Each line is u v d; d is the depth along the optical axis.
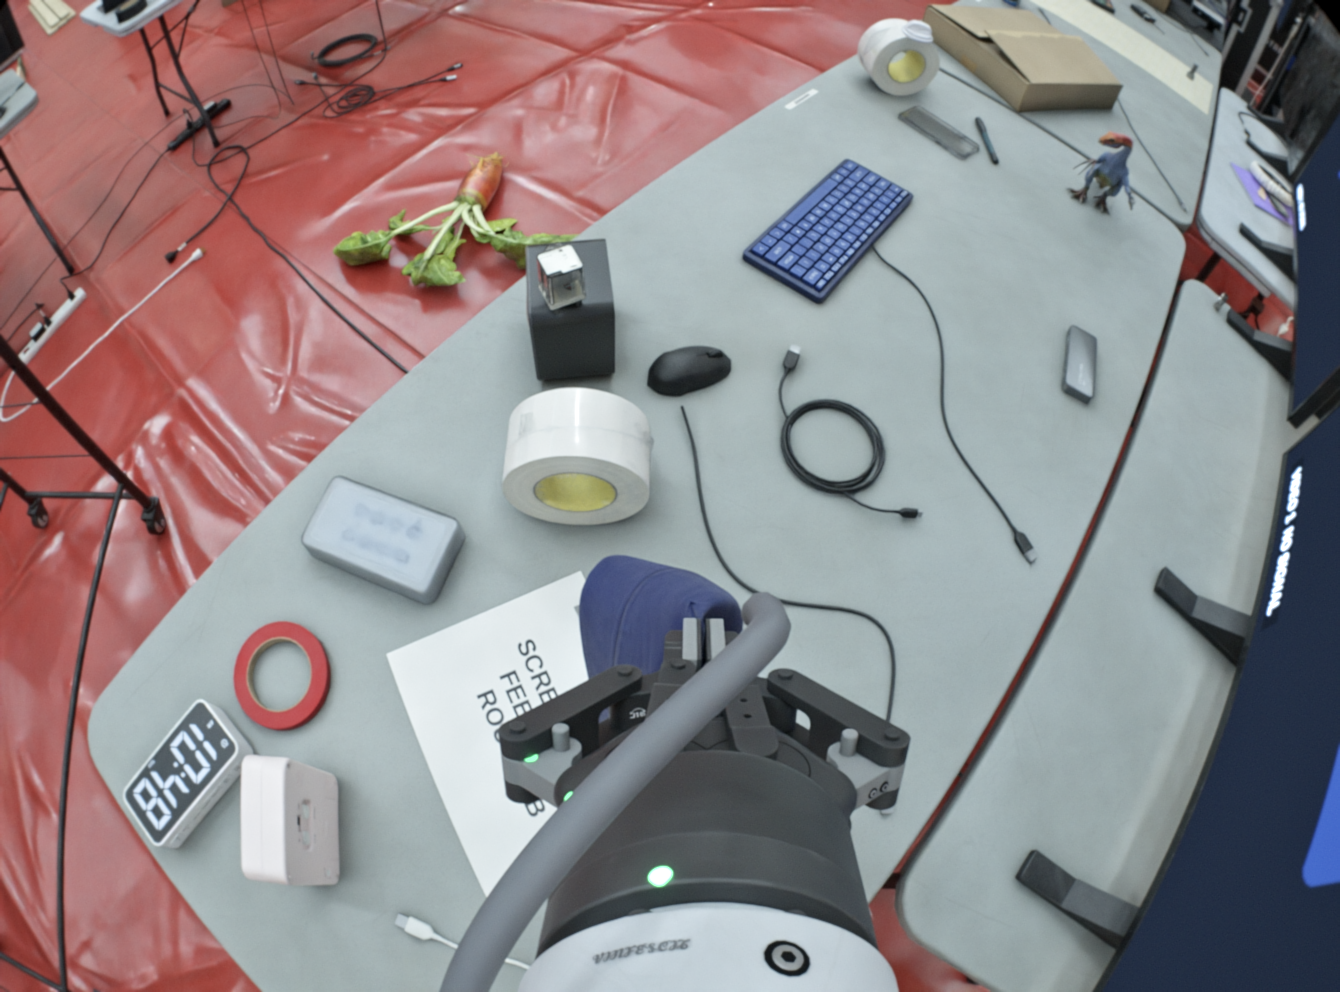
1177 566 0.793
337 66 2.411
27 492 1.398
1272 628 0.600
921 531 0.796
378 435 0.816
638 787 0.089
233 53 2.547
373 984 0.563
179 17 2.867
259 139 2.192
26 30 3.410
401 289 1.858
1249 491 0.853
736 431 0.838
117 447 1.618
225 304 1.833
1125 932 0.548
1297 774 0.419
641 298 0.917
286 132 2.204
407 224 1.806
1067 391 0.892
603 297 0.752
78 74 2.690
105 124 2.358
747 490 0.807
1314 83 1.117
